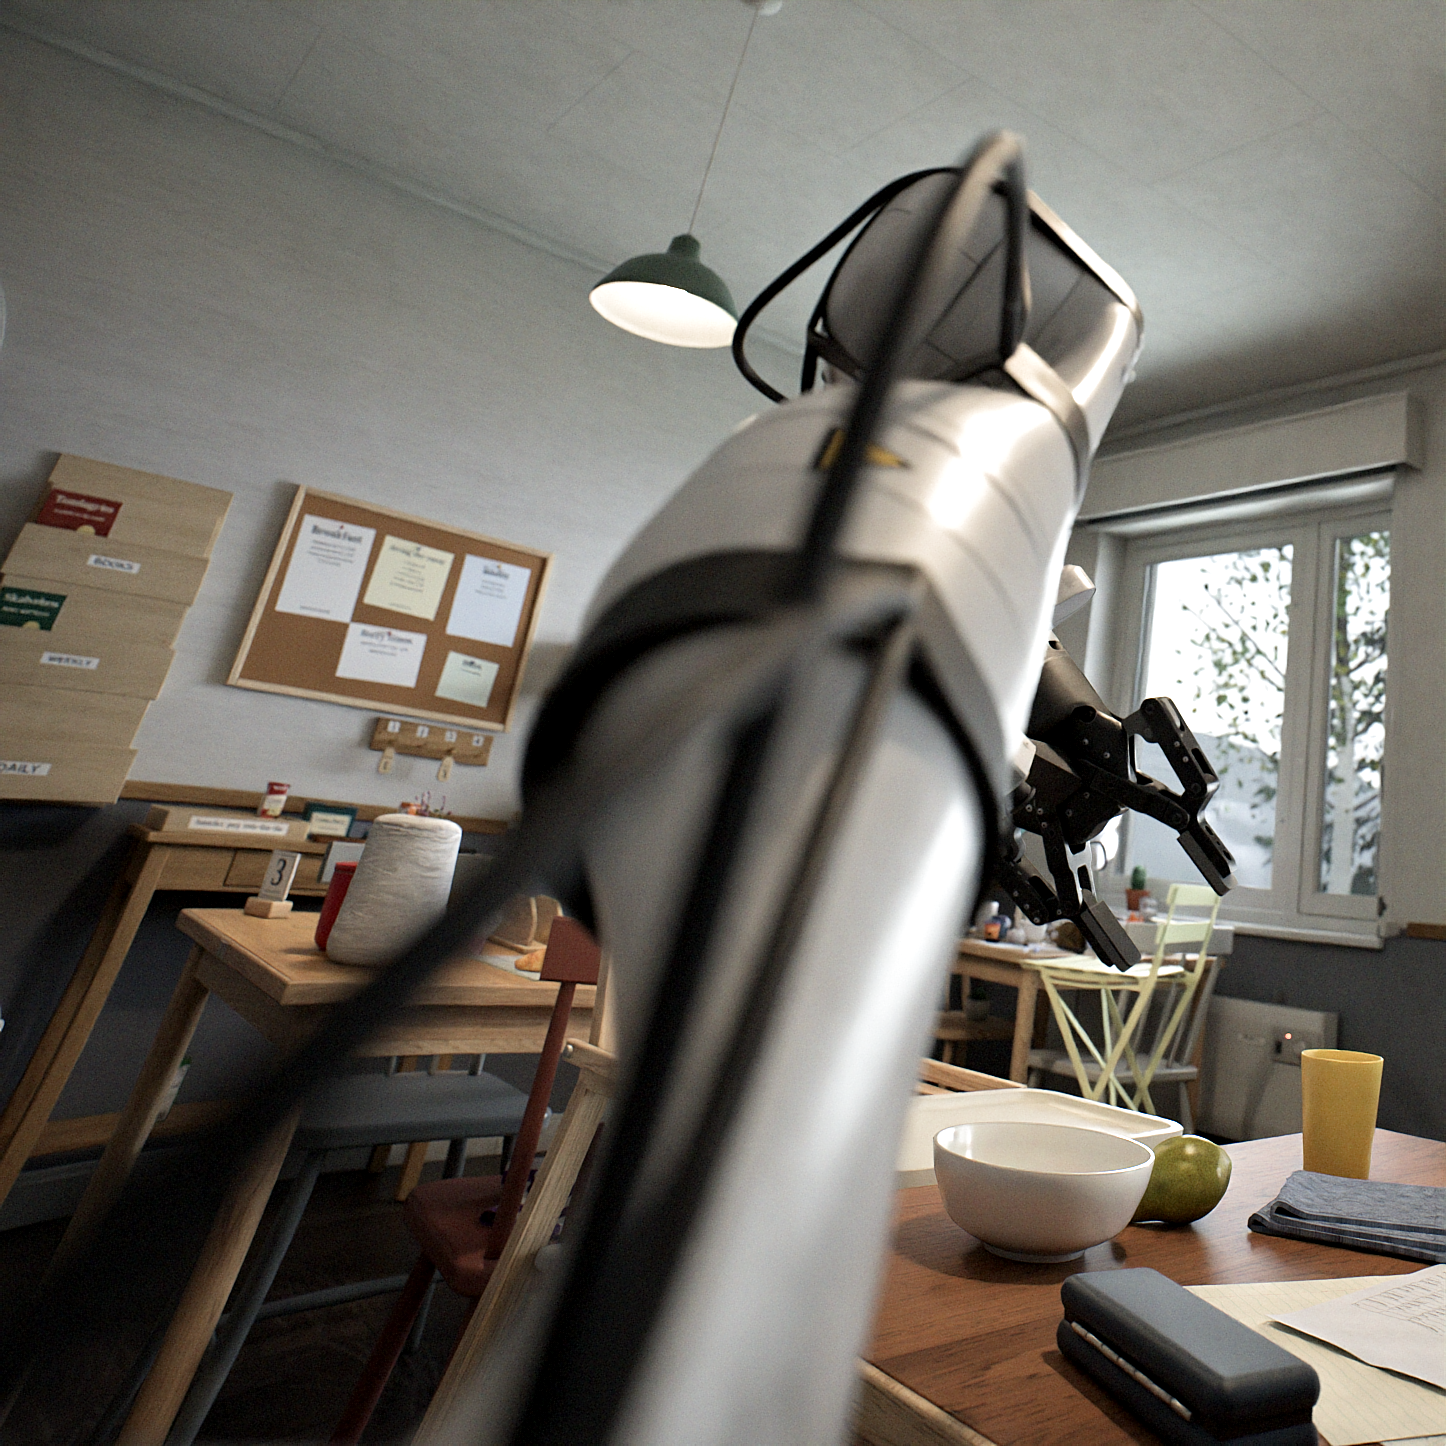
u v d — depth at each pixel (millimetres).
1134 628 4850
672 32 2809
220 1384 1640
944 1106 1171
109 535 2844
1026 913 632
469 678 3412
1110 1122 1189
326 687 3131
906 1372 545
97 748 2645
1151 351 4308
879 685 169
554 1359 69
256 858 2693
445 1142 3087
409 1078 2089
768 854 150
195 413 3049
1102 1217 711
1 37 2914
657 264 2247
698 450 4151
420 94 3127
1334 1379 577
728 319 2438
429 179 3566
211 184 3183
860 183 3401
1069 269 439
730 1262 104
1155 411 4848
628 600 201
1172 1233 799
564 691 192
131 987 2720
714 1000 128
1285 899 3916
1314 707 4133
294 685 3075
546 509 3710
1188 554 4799
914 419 271
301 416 3238
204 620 2968
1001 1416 512
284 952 1539
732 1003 128
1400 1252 779
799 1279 112
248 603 3048
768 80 2968
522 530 3639
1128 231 3531
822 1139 125
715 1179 95
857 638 196
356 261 3431
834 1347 117
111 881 2731
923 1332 592
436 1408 1080
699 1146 97
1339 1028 3448
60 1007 2584
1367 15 2572
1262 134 3021
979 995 3794
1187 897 2765
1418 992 3330
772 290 448
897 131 3141
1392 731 3717
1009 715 231
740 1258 105
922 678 201
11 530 2734
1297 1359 512
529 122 3223
